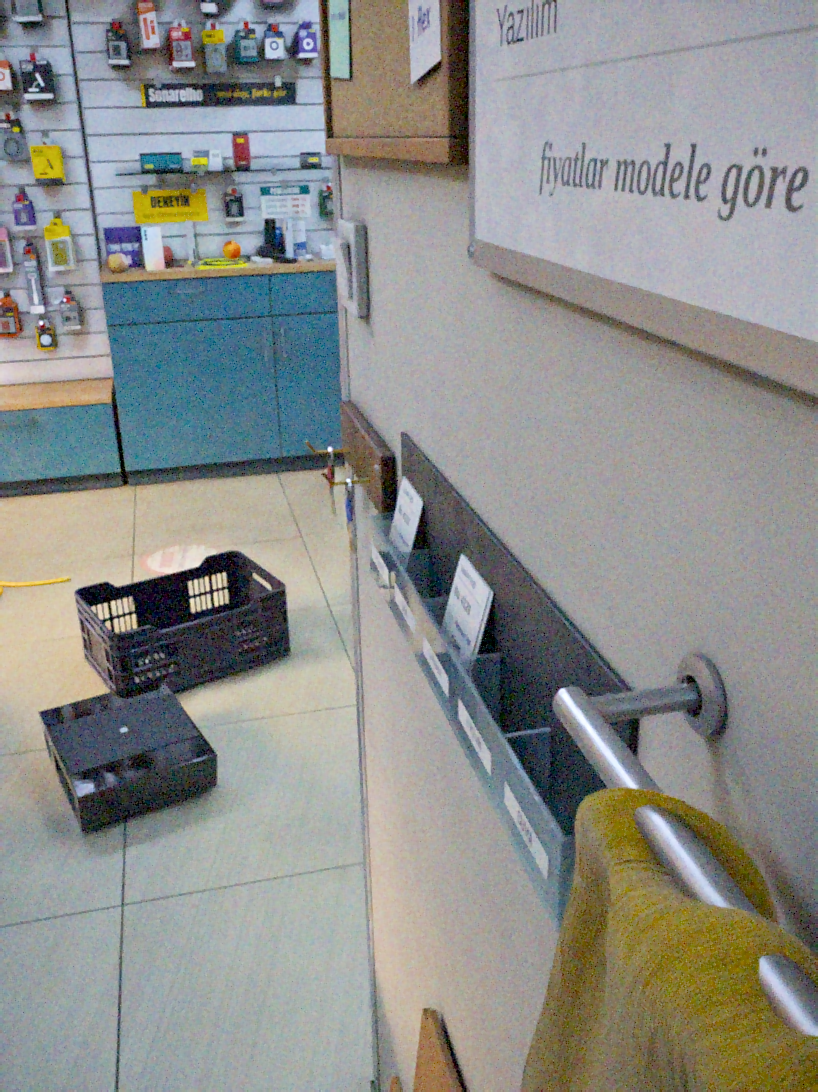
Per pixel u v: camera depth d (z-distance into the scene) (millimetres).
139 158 4099
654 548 397
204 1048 1626
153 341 4025
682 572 377
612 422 423
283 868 2022
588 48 379
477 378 604
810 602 300
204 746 2212
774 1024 232
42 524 3865
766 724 331
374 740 1136
